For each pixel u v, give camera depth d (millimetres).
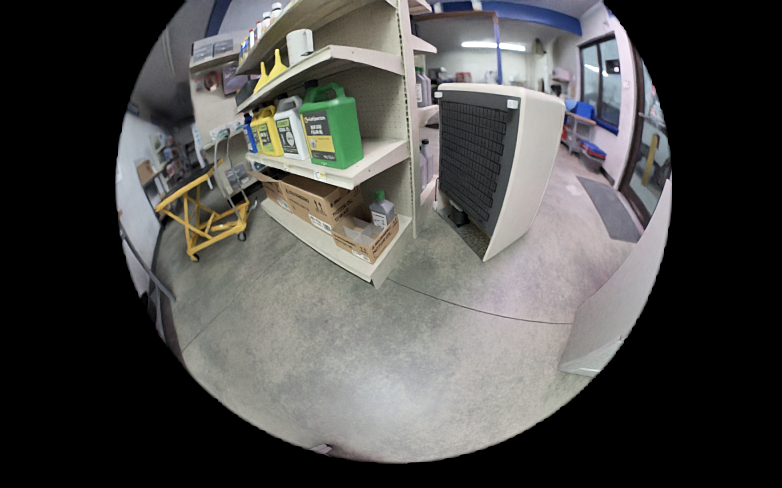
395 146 688
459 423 159
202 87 1020
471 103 652
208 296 566
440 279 793
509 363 344
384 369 432
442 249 959
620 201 821
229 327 452
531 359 313
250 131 907
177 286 483
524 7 1414
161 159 1593
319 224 904
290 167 681
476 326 545
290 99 589
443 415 214
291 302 692
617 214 723
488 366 367
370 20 536
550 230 897
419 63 4745
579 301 418
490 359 393
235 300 620
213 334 358
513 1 1433
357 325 614
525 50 4310
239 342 401
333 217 812
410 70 615
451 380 356
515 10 1564
